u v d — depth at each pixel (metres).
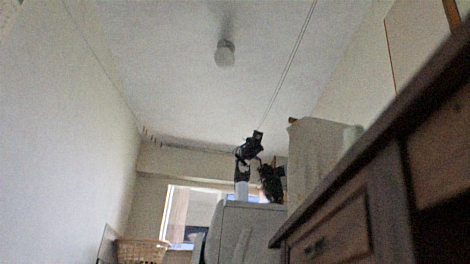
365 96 1.856
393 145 0.387
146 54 2.261
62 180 1.740
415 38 1.351
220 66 2.153
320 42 2.209
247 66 2.401
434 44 1.219
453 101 0.311
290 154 1.357
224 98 2.748
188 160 3.484
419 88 0.315
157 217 3.264
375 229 0.410
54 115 1.583
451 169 0.304
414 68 1.333
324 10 1.976
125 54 2.255
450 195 0.305
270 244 1.013
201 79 2.518
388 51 1.643
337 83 2.365
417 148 0.360
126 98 2.675
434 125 0.336
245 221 1.216
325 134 1.494
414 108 0.339
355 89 2.015
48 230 1.652
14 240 1.377
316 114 2.821
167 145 3.332
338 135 1.524
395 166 0.377
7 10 1.173
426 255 0.330
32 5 1.317
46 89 1.488
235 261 1.137
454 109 0.309
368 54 1.881
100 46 2.034
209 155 3.604
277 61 2.363
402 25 1.469
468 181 0.281
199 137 3.335
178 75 2.468
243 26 2.067
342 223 0.519
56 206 1.707
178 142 3.417
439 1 1.218
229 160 3.676
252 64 2.384
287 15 2.001
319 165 1.392
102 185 2.351
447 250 0.356
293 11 1.975
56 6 1.491
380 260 0.390
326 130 1.508
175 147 3.437
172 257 3.163
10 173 1.300
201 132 3.246
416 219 0.345
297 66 2.418
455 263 0.353
